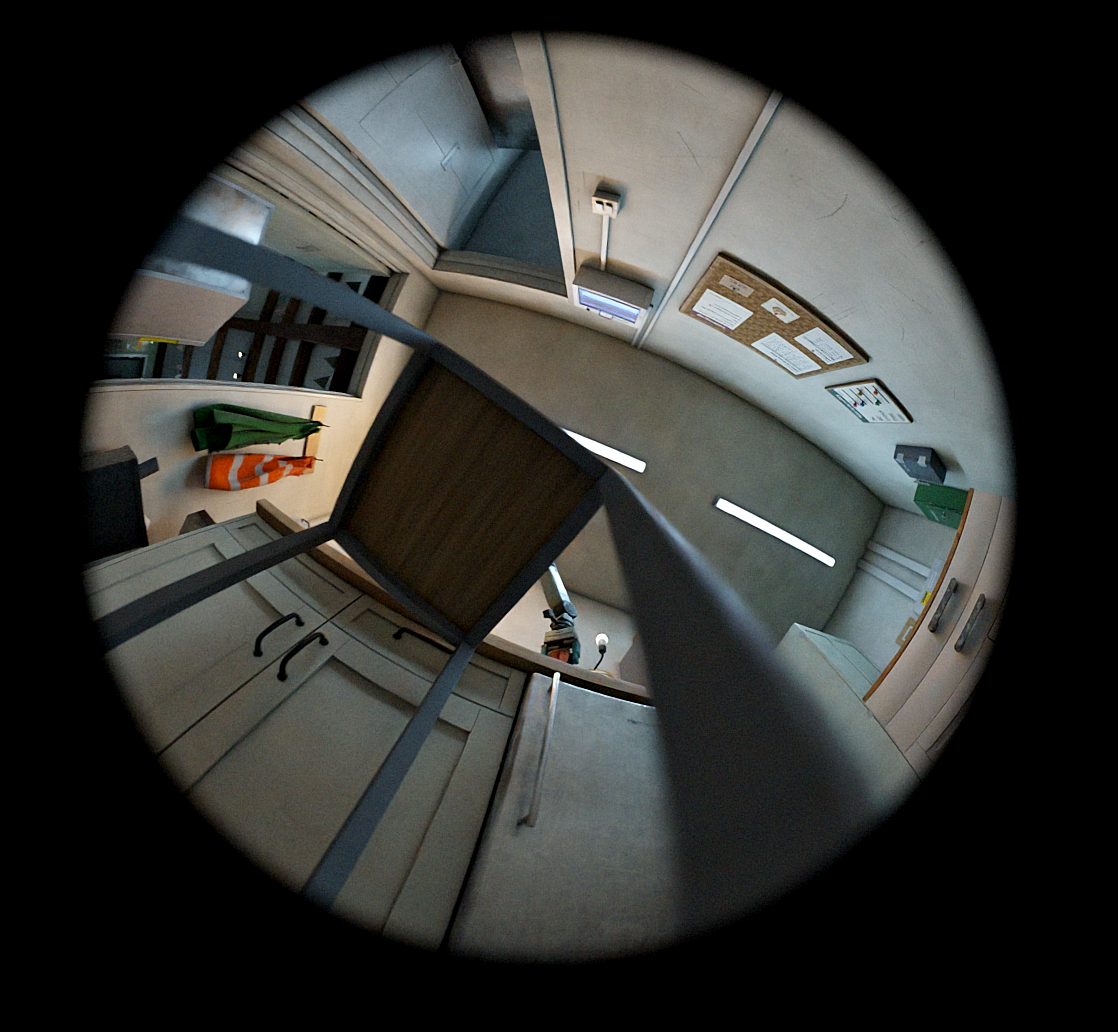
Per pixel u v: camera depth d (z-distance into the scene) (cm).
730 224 52.5
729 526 209.0
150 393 41.4
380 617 63.0
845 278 42.3
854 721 76.0
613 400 204.1
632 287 112.3
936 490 80.7
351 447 192.1
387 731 37.6
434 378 48.7
